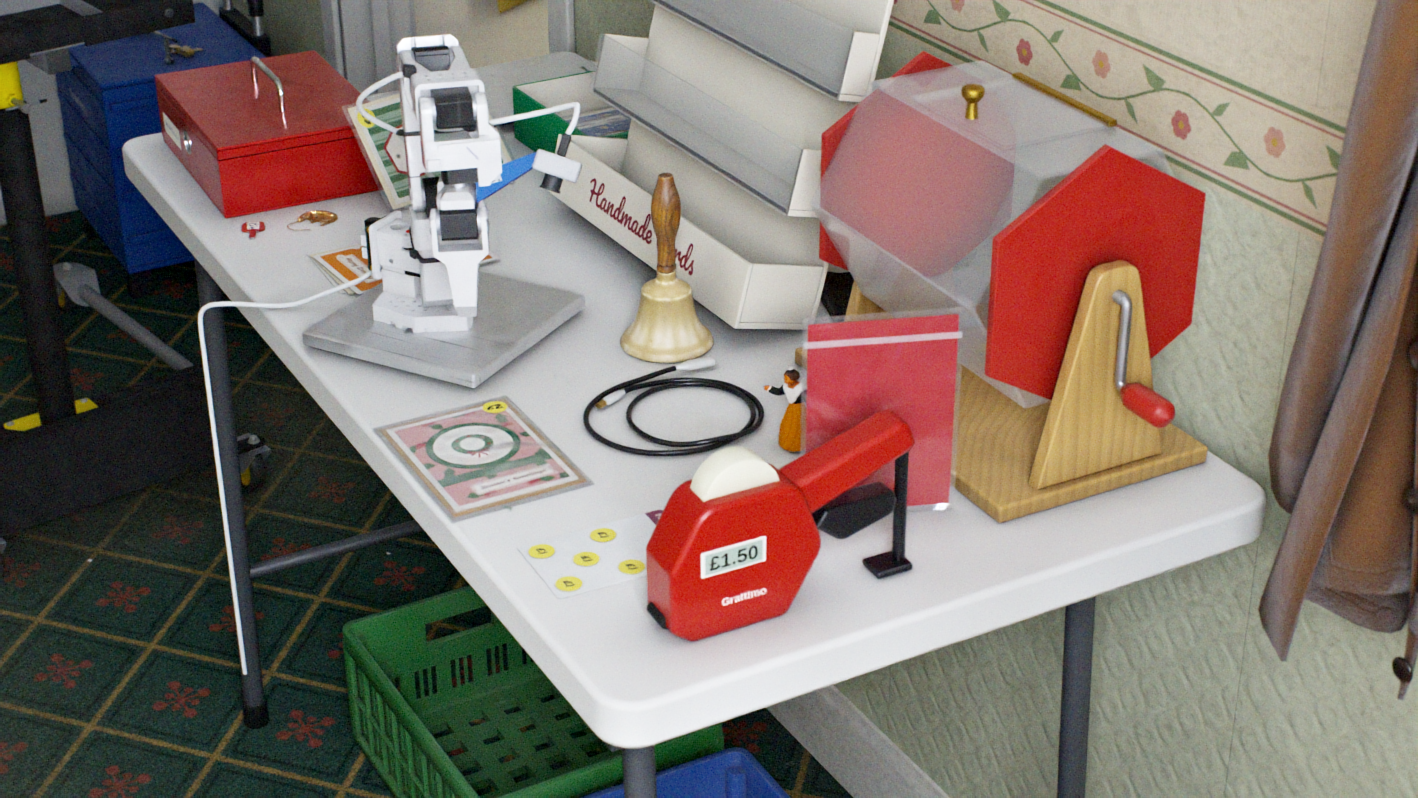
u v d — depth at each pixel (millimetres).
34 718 2643
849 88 1816
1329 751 1729
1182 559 1617
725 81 2012
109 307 3529
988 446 1686
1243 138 1652
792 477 1471
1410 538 1386
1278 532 1723
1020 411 1738
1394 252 1333
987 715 2195
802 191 1835
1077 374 1593
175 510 3089
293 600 2876
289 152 2145
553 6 2717
